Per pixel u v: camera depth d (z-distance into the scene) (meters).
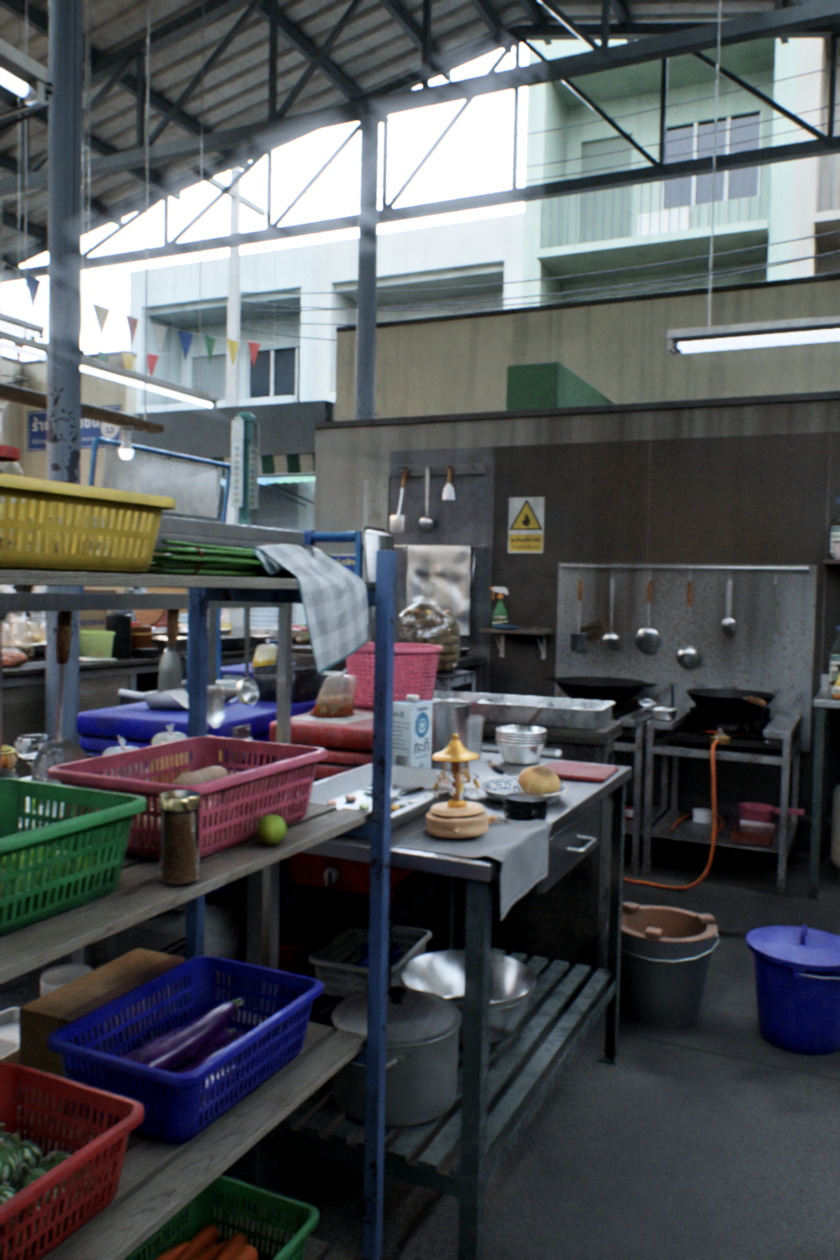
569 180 6.592
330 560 1.514
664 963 2.795
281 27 6.362
